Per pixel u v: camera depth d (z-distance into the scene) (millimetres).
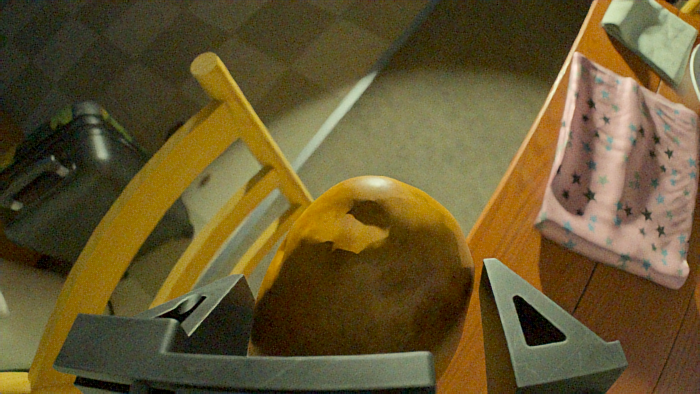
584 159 476
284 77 1435
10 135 1105
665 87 519
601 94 508
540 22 1482
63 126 781
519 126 1326
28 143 770
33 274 874
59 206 744
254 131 439
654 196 454
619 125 486
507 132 1320
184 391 73
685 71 529
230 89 376
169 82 1462
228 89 373
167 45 1528
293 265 118
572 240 435
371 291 111
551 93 522
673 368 386
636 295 422
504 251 453
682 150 472
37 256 1122
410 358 72
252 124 429
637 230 435
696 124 476
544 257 447
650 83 522
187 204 1290
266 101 1405
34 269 909
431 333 116
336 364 73
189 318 99
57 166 694
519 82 1386
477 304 435
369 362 73
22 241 738
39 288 858
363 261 110
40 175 734
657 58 532
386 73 1419
